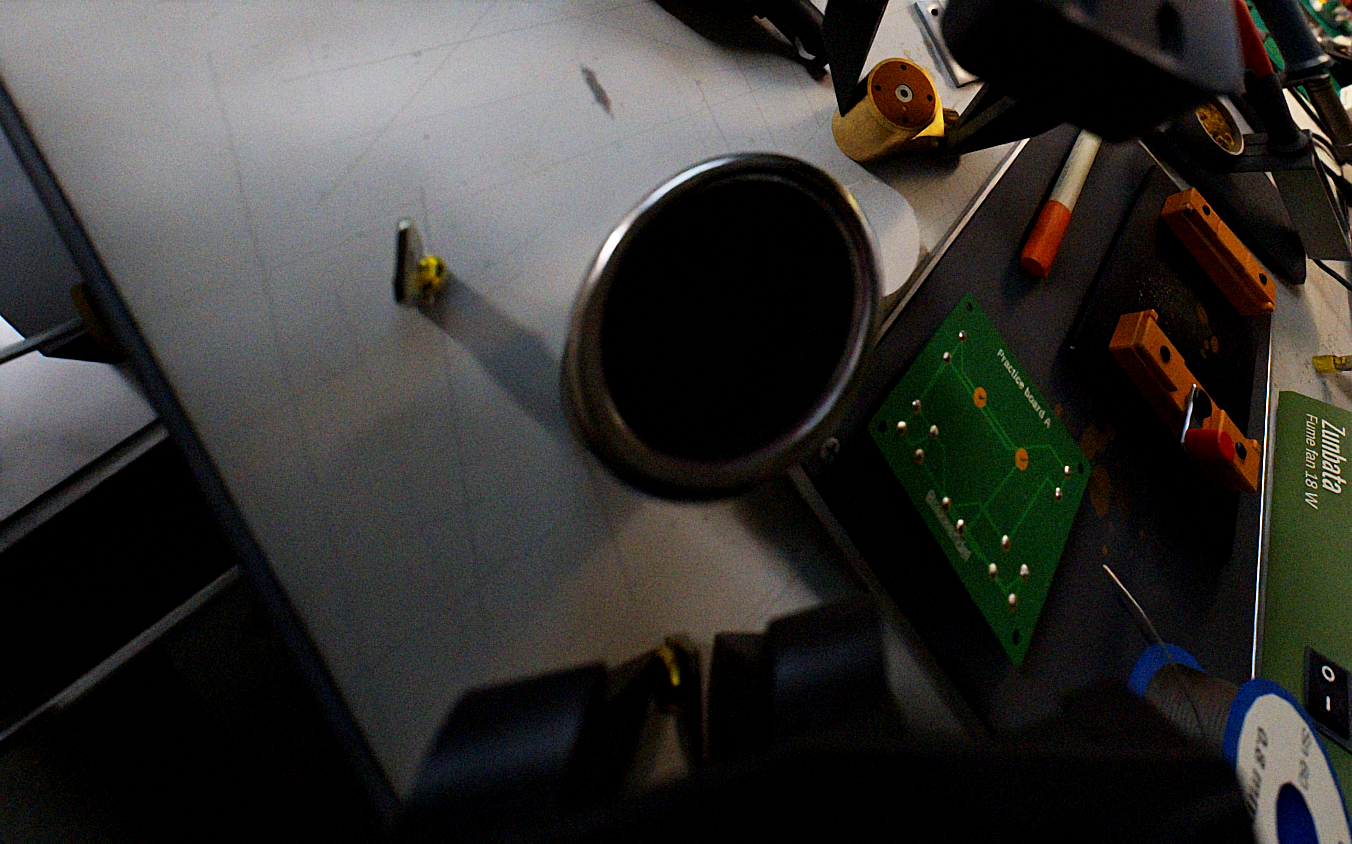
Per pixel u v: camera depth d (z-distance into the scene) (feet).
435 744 0.229
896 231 0.642
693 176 0.370
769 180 0.425
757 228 0.504
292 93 0.475
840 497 0.506
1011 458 0.579
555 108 0.582
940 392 0.577
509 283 0.482
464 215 0.491
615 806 0.166
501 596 0.385
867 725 0.251
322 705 0.328
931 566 0.514
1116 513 0.645
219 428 0.361
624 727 0.324
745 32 0.773
